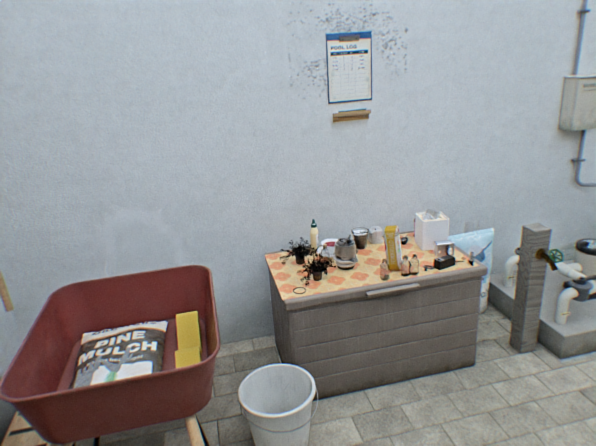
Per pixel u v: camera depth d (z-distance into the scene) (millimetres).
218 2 2037
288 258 2234
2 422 2029
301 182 2401
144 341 1856
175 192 2267
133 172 2191
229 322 2573
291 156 2343
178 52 2066
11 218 2133
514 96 2521
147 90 2088
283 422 1700
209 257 2420
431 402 2085
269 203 2398
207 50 2091
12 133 2019
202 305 2119
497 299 2746
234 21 2077
